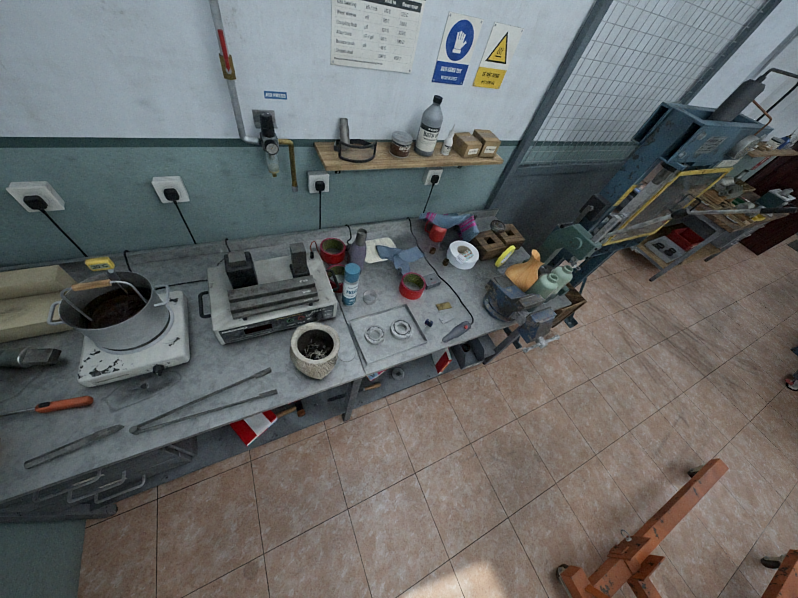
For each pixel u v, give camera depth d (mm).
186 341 900
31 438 724
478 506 1576
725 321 3081
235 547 1285
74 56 699
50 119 766
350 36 882
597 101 1525
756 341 2985
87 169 881
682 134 1169
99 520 1247
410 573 1354
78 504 1077
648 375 2398
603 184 2191
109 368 795
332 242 1304
